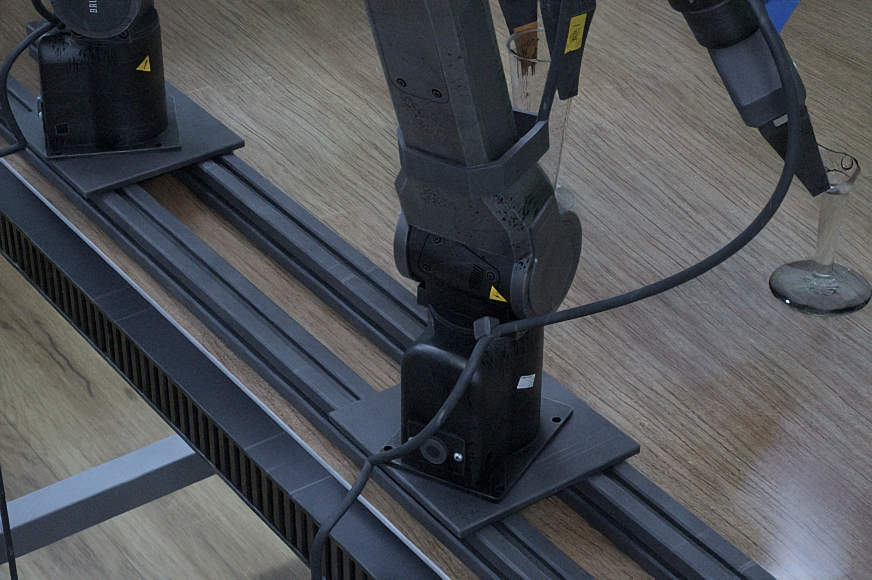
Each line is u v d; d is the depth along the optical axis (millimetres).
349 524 1066
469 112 893
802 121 1143
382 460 1018
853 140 1436
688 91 1500
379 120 1456
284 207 1290
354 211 1344
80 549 2326
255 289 1204
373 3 858
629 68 1533
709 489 1089
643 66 1536
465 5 854
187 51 1553
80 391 2596
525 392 1033
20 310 2759
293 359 1141
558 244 984
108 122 1327
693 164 1403
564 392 1105
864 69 1535
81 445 2497
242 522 2370
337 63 1536
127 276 1274
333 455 1113
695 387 1172
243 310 1184
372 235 1317
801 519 1068
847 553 1044
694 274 913
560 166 1399
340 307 1227
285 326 1170
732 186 1377
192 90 1495
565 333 1219
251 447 1124
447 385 998
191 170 1350
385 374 1181
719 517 1069
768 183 1381
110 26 1274
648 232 1323
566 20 906
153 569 2297
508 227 946
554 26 1229
